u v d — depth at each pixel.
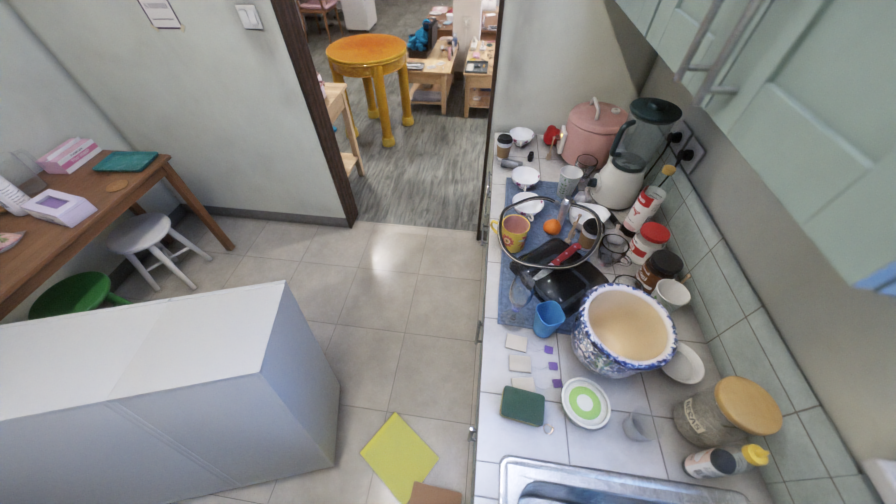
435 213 2.401
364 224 2.336
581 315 0.702
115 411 0.849
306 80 1.566
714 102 0.447
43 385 0.856
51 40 1.550
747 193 0.773
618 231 1.057
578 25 1.215
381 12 5.933
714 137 0.902
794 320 0.634
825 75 0.310
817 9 0.316
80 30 1.493
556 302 0.820
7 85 1.467
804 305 0.618
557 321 0.833
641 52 1.253
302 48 1.509
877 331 0.504
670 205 1.066
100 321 1.020
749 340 0.722
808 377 0.598
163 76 1.612
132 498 1.182
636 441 0.707
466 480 1.343
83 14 1.436
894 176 0.245
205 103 1.697
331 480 1.350
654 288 0.919
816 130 0.306
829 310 0.574
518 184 1.221
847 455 0.522
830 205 0.288
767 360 0.674
